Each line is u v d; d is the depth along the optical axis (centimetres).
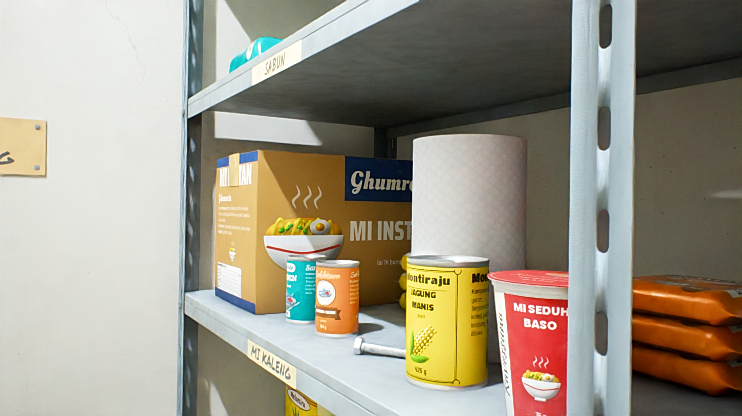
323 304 68.7
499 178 58.2
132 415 102.5
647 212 73.8
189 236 104.3
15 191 93.2
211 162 109.5
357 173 90.2
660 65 68.2
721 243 65.9
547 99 87.4
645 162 74.1
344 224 89.0
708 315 48.5
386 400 46.5
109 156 100.3
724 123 65.8
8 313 92.8
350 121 116.3
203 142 108.7
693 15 50.8
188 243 104.2
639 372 54.1
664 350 52.3
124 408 101.8
